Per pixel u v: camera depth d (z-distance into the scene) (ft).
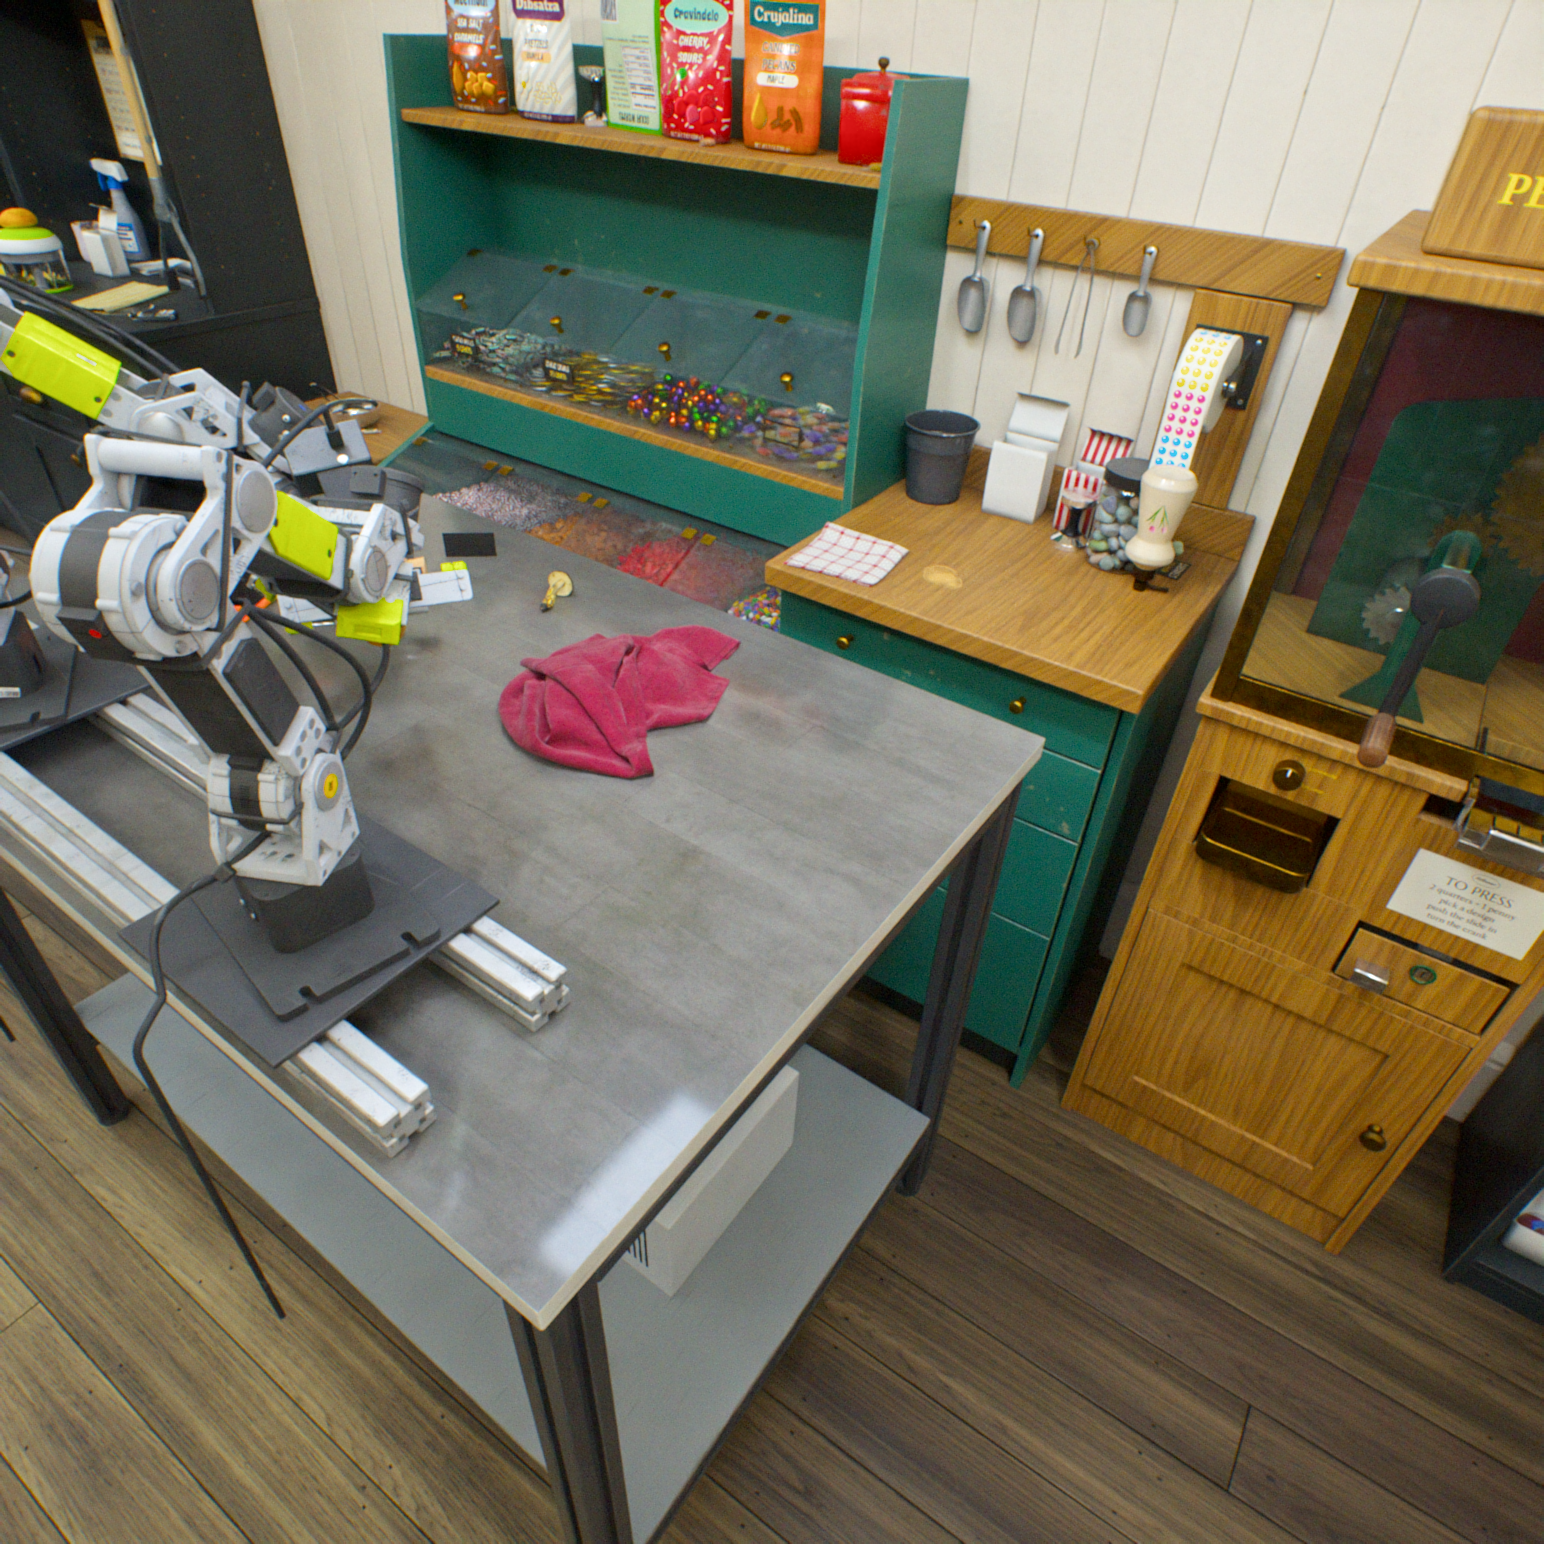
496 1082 2.425
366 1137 2.294
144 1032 2.292
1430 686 4.302
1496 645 4.222
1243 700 4.093
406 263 6.352
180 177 7.087
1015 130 4.762
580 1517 2.944
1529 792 4.010
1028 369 5.277
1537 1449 4.585
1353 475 4.540
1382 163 4.072
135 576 1.740
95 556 1.729
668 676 3.744
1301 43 4.032
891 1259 5.147
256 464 1.973
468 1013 2.584
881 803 3.343
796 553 4.871
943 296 5.340
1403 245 3.274
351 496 2.685
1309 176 4.225
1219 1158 5.436
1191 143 4.399
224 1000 2.395
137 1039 2.285
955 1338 4.854
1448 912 4.024
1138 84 4.403
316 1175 4.552
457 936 2.616
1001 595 4.667
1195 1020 5.054
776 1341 4.077
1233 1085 5.122
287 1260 5.005
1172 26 4.240
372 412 7.601
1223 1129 5.272
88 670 3.487
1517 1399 4.751
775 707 3.770
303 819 2.328
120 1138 5.486
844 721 3.717
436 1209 2.167
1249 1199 5.458
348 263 7.826
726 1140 4.164
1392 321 4.163
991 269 5.134
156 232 9.008
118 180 8.610
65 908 2.876
